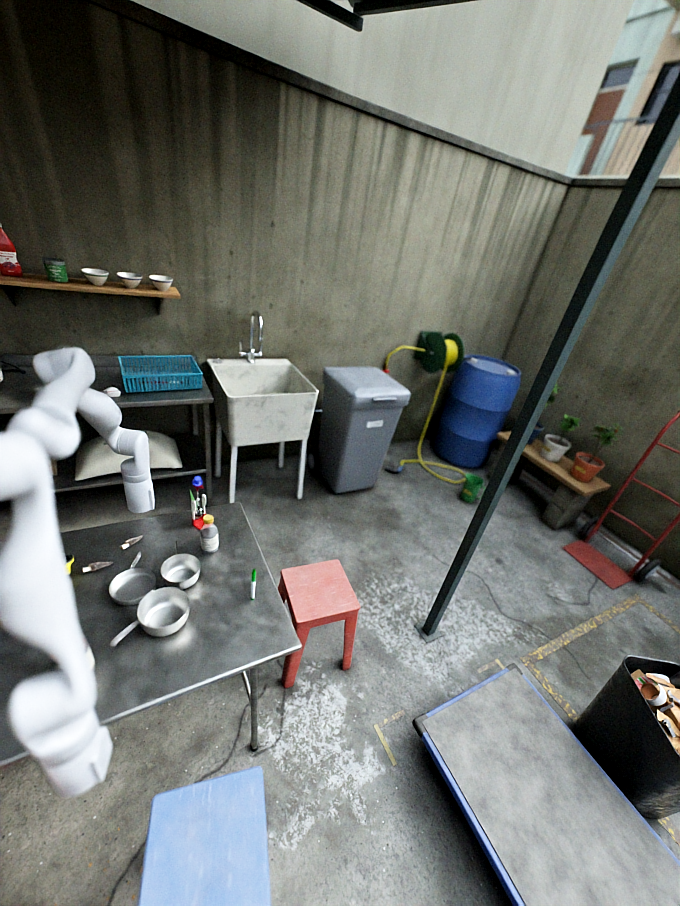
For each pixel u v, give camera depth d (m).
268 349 2.699
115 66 1.694
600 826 1.353
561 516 2.983
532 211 3.085
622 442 3.019
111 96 1.732
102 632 1.066
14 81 1.601
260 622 1.172
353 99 2.124
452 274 3.061
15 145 1.686
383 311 2.957
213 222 2.142
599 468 2.801
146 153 1.873
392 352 3.171
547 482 3.627
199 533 1.429
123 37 1.664
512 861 1.235
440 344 3.067
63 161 1.769
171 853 0.946
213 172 2.025
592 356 3.129
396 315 3.031
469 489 3.108
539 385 1.311
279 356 2.766
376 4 1.788
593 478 2.972
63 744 0.693
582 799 1.406
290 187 2.221
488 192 2.815
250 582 1.287
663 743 1.350
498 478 1.516
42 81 1.631
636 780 1.445
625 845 1.325
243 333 2.557
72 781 0.758
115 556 1.281
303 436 2.530
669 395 2.721
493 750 1.481
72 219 1.880
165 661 1.030
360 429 2.631
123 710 0.923
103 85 1.706
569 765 1.488
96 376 2.144
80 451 2.296
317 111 2.090
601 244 1.092
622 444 3.021
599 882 1.238
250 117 1.976
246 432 2.309
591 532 2.931
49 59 1.611
